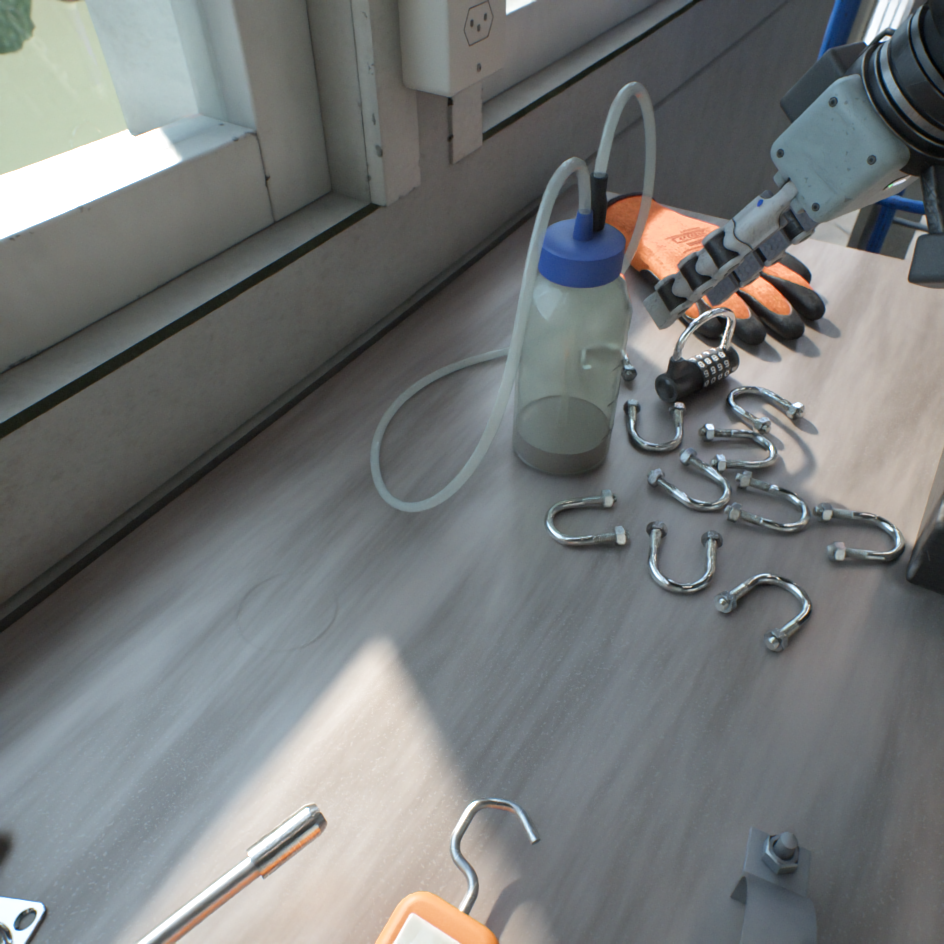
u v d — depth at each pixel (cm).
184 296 53.3
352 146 61.5
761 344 67.0
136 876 36.1
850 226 279.0
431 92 59.1
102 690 42.9
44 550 47.7
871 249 151.5
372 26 54.7
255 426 59.9
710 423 59.4
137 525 53.3
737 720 41.6
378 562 49.4
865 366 64.7
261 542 50.6
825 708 42.2
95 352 48.5
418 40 56.9
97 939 34.4
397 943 30.9
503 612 46.6
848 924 34.8
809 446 57.5
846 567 49.2
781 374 63.9
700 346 66.9
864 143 38.1
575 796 38.6
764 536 51.1
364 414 60.2
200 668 43.9
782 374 63.9
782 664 44.1
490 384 63.1
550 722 41.4
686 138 124.4
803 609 46.1
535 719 41.6
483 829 37.5
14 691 42.9
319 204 63.6
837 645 45.1
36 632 45.7
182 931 31.4
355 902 35.2
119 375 47.6
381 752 40.2
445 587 47.9
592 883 35.8
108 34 68.5
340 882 35.8
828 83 40.9
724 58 125.8
